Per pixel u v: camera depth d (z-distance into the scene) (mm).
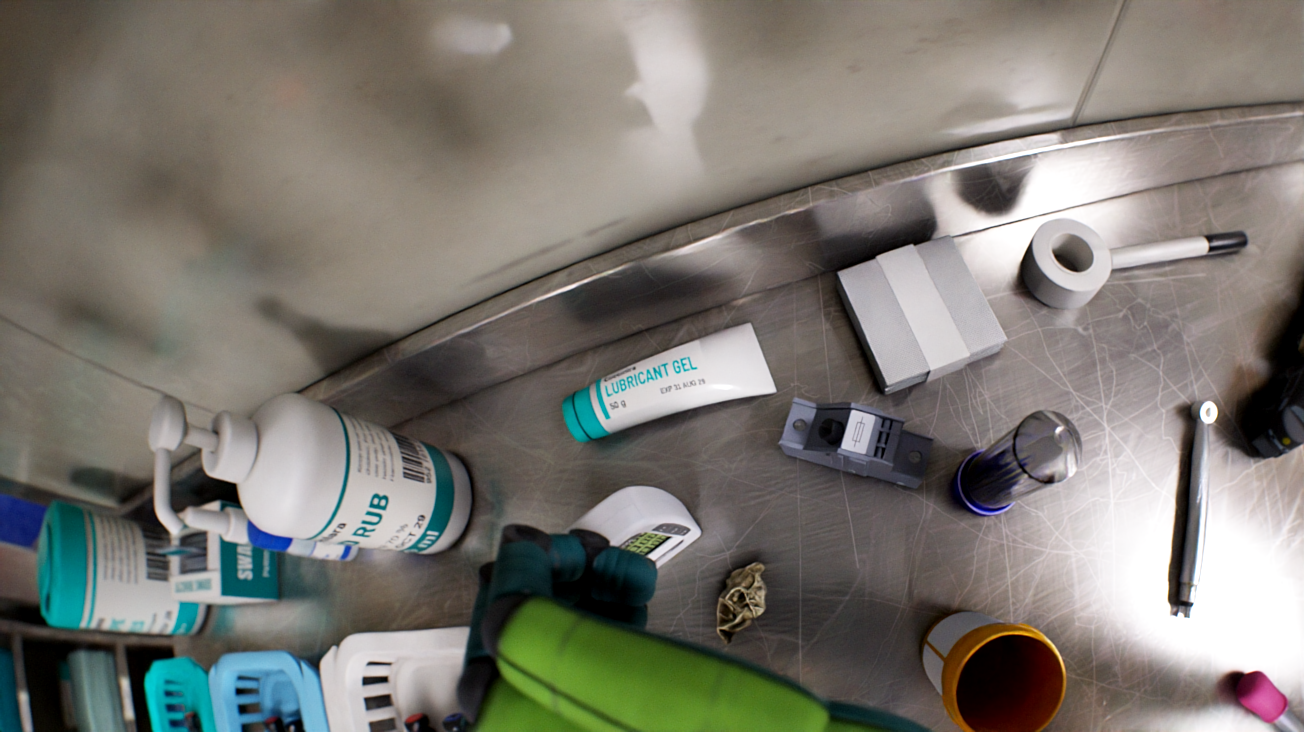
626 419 280
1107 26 198
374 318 234
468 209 200
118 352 140
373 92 131
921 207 284
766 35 174
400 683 253
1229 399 277
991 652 246
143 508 251
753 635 260
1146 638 240
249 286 169
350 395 261
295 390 254
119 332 133
